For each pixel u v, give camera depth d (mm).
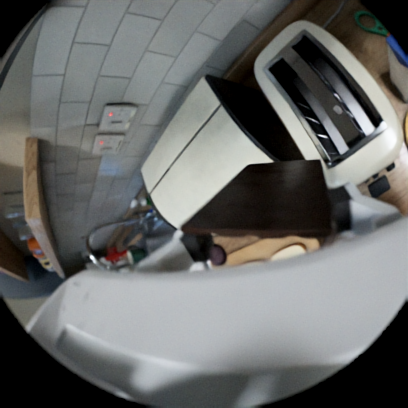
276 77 298
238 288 56
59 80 325
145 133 626
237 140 389
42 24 193
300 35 240
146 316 56
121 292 71
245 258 584
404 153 270
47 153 482
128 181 846
